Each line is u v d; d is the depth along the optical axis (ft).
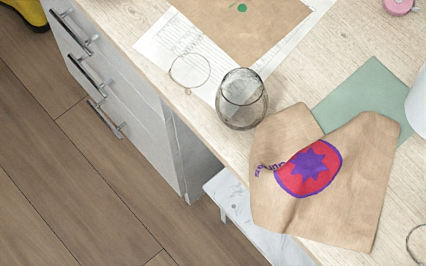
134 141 6.599
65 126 7.173
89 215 6.867
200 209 6.852
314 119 4.384
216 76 4.528
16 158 7.079
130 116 6.006
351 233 4.151
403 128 4.372
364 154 4.265
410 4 4.602
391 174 4.285
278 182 4.100
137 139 6.418
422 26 4.600
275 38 4.597
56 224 6.848
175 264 6.688
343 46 4.570
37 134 7.155
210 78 4.525
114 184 6.960
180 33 4.635
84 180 6.983
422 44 4.558
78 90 7.296
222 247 6.726
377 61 4.523
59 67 7.388
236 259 6.685
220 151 4.366
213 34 4.619
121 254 6.734
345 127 4.266
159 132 5.515
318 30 4.612
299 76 4.511
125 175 6.986
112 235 6.796
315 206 4.211
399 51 4.547
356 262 4.120
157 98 4.882
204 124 4.427
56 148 7.100
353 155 4.225
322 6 4.667
